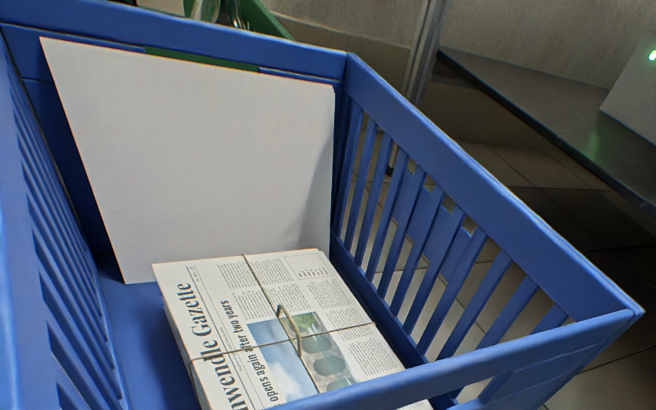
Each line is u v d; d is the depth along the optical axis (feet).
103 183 1.246
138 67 1.123
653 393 2.091
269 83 1.309
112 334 1.273
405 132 1.251
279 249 1.703
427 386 0.555
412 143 1.237
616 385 2.039
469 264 1.181
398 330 1.617
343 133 1.589
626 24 3.622
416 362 1.568
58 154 1.227
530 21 3.182
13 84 0.970
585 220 3.386
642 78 2.302
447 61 2.208
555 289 0.952
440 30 2.161
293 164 1.512
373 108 1.355
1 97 0.718
